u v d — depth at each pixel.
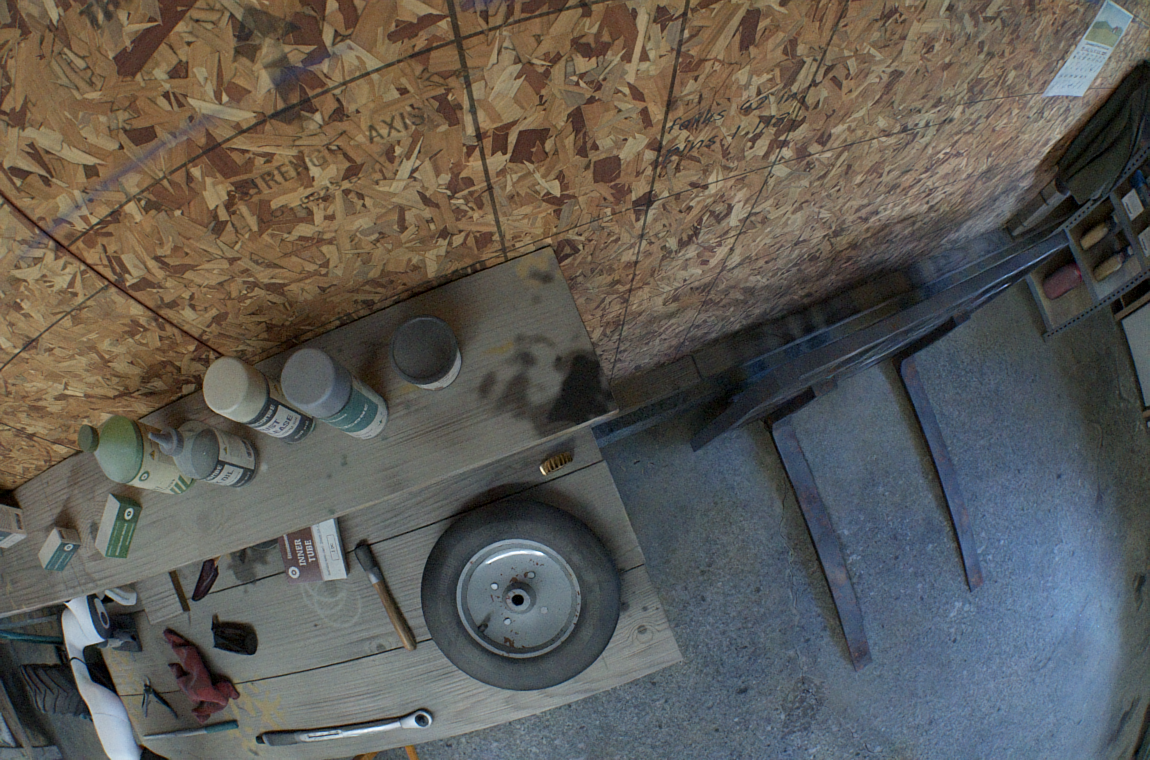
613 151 0.696
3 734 1.086
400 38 0.417
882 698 1.892
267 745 1.083
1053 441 2.135
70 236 0.401
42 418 0.632
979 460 2.129
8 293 0.391
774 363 2.005
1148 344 2.013
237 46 0.344
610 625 1.122
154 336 0.632
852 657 1.933
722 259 1.195
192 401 0.806
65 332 0.514
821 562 2.023
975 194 1.446
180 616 1.177
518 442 0.792
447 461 0.786
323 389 0.605
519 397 0.807
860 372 2.231
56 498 0.759
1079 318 1.949
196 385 0.803
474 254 0.807
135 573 0.734
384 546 1.237
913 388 2.176
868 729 1.858
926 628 1.960
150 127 0.362
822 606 2.008
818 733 1.870
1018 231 2.004
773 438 2.141
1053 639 1.878
